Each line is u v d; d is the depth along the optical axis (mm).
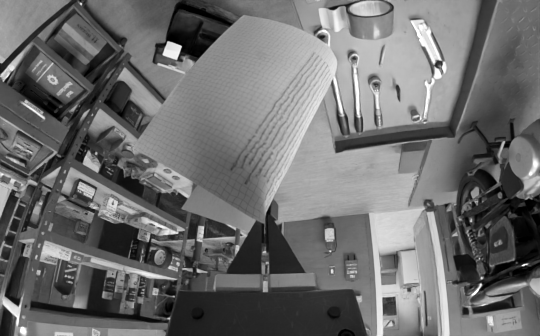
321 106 1629
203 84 207
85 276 1462
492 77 637
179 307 108
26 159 781
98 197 1210
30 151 723
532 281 553
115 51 1060
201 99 202
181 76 1421
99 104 1042
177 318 103
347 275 3125
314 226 3644
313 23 412
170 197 3224
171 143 196
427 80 492
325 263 3360
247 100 194
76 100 973
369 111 633
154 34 1112
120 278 1385
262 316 105
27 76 774
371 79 520
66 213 4148
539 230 607
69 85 856
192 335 96
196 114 198
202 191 283
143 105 1511
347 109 638
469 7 293
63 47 963
